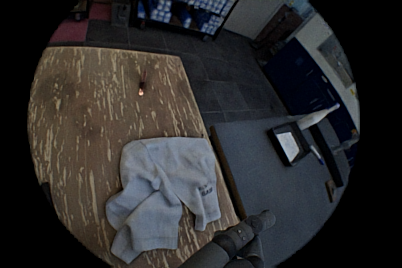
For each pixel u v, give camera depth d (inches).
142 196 13.38
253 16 118.77
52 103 13.79
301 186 23.77
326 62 73.93
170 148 16.67
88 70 17.49
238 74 94.91
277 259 15.43
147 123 17.69
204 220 14.16
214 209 15.29
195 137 19.69
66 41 51.98
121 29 68.86
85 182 12.20
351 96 63.99
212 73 82.72
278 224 18.15
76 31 56.46
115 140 15.17
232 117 72.16
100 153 13.94
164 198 14.29
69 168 12.09
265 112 87.36
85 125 14.48
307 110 88.18
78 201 11.24
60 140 12.74
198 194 15.32
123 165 13.32
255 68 111.34
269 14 119.68
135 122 17.09
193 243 13.51
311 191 24.41
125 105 17.55
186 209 14.91
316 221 21.50
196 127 20.56
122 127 16.15
